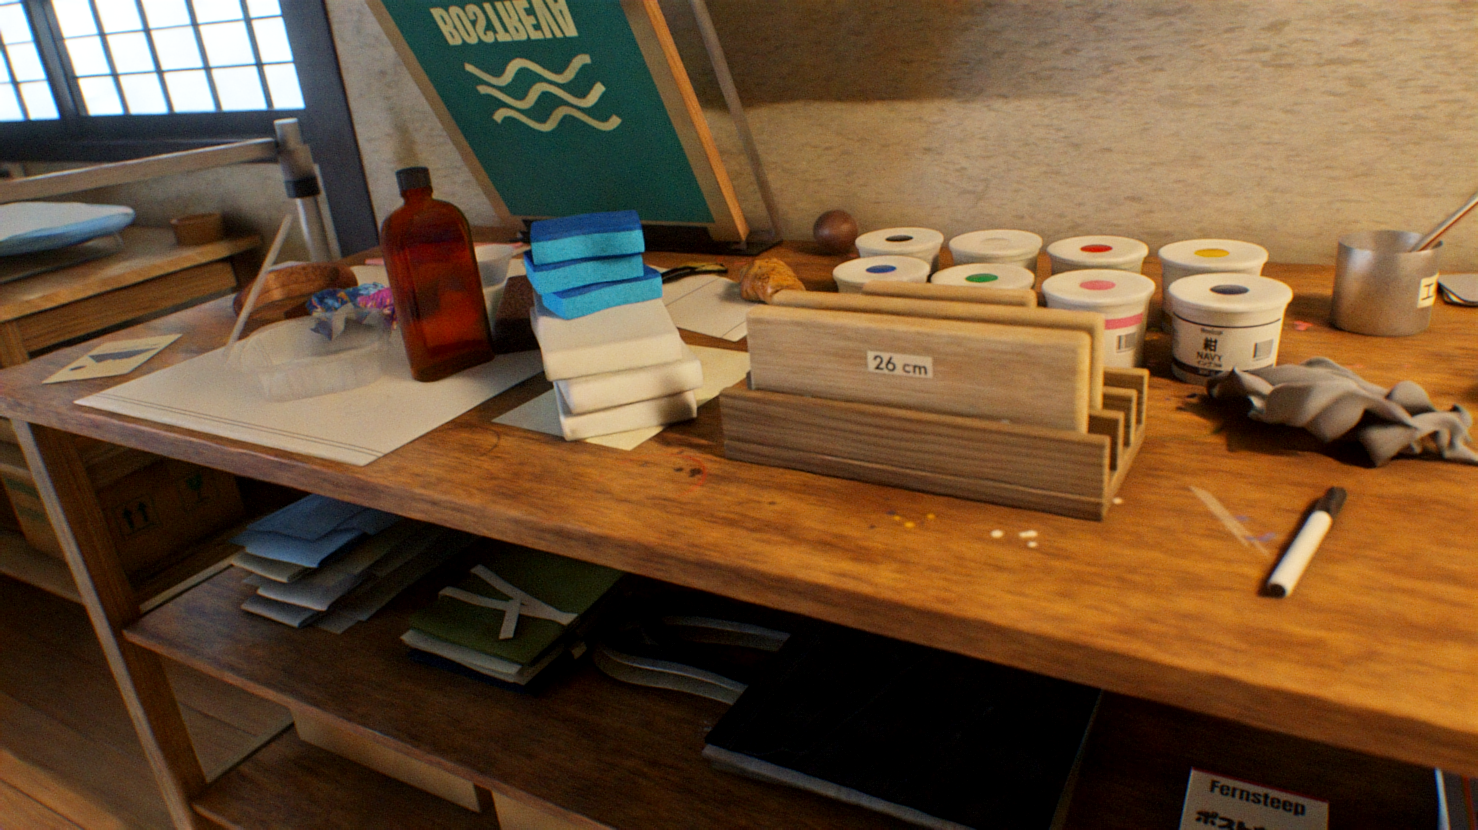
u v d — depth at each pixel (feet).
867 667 3.588
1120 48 3.932
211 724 6.109
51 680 6.678
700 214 4.629
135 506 6.840
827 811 3.134
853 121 4.586
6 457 6.553
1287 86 3.706
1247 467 2.450
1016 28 4.093
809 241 4.885
